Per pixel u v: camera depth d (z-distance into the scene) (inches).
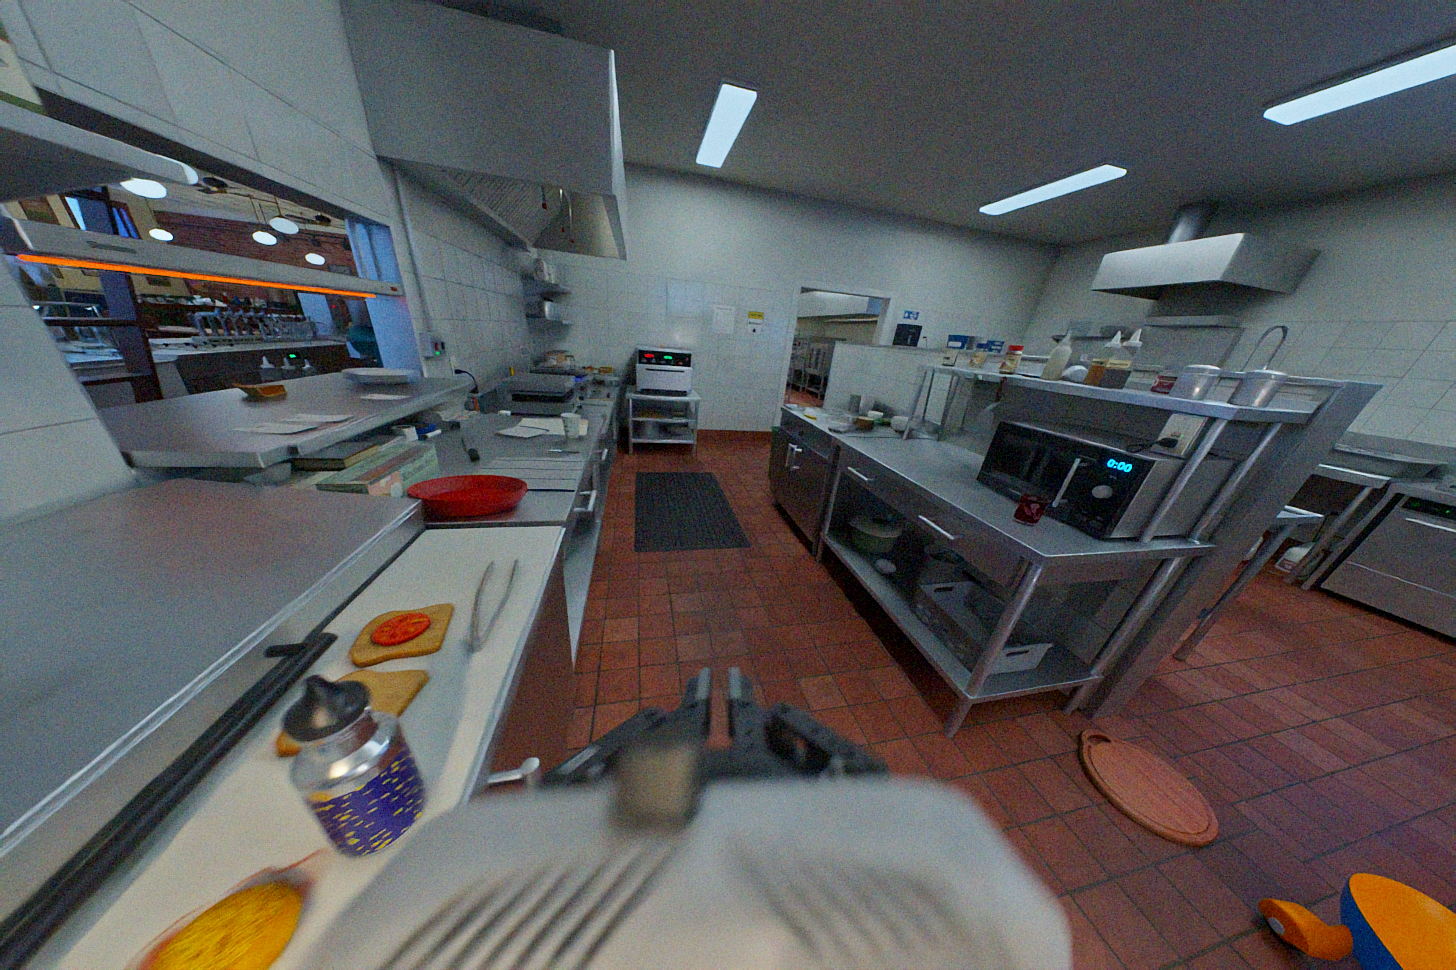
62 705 15.04
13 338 24.30
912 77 85.83
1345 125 88.20
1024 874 1.99
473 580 29.26
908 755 53.61
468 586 28.58
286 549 25.26
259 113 40.16
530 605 27.29
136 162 20.67
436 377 75.23
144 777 15.00
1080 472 47.69
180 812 14.94
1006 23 69.79
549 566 32.51
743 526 113.40
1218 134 95.72
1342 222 117.73
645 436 168.92
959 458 76.78
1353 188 115.12
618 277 160.27
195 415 38.92
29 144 18.17
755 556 98.51
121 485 29.36
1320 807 51.88
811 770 6.32
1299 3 61.15
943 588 76.42
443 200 78.14
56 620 17.95
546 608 33.34
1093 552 42.90
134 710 15.39
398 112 56.35
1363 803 52.91
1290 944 38.01
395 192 62.67
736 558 96.98
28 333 24.90
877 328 198.59
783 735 6.94
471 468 49.81
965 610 70.17
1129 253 138.89
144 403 41.18
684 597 80.99
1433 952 34.03
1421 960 33.45
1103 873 43.01
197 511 26.77
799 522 104.99
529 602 27.55
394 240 62.38
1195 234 136.03
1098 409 60.65
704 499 128.54
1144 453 44.00
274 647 20.04
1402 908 36.21
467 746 18.11
